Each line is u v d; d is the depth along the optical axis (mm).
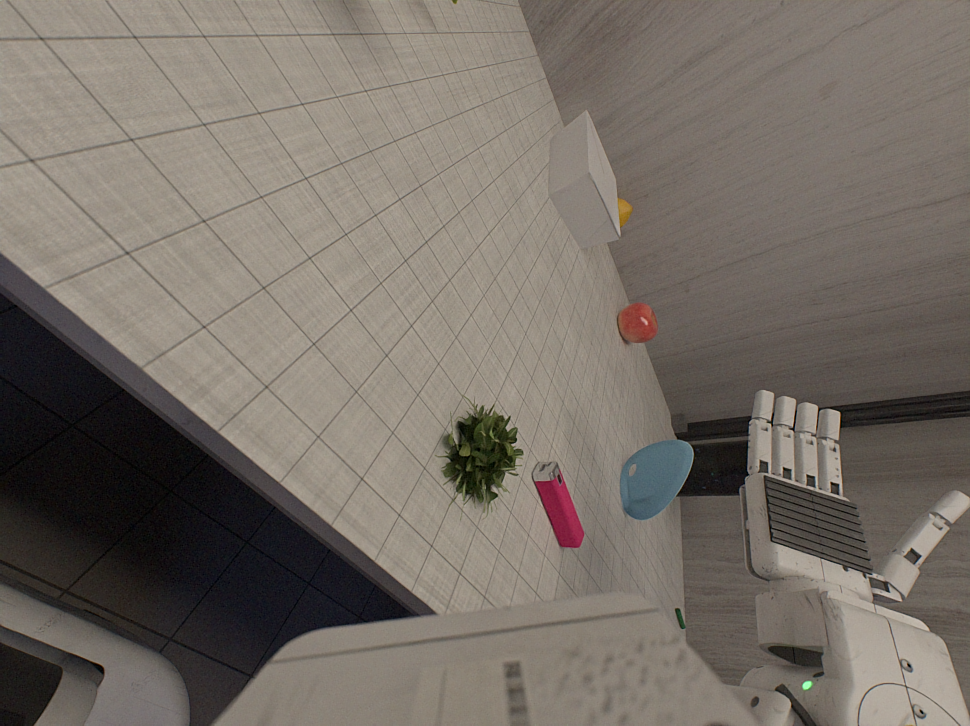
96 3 156
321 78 249
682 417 1087
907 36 535
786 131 639
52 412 661
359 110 273
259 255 193
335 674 68
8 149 128
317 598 971
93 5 155
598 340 655
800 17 555
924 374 817
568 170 569
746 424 1013
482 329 354
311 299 212
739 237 762
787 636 255
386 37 316
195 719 738
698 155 698
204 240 173
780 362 904
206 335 166
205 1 195
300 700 62
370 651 73
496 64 508
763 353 903
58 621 389
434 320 298
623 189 774
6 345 633
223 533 832
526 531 350
